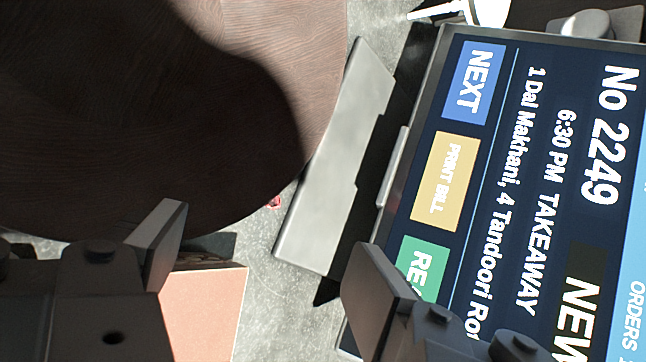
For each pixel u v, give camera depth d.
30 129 0.124
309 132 0.177
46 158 0.122
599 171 0.211
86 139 0.141
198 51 0.176
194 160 0.163
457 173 0.231
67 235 0.104
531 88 0.238
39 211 0.105
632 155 0.210
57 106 0.138
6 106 0.121
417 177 0.237
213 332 0.162
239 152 0.172
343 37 0.181
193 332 0.154
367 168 0.282
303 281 0.251
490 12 0.283
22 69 0.129
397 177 0.241
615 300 0.189
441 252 0.218
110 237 0.083
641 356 0.179
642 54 0.228
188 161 0.161
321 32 0.183
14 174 0.108
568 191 0.212
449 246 0.218
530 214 0.213
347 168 0.264
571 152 0.218
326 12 0.181
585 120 0.223
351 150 0.265
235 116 0.181
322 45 0.184
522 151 0.226
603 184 0.208
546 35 0.248
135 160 0.149
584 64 0.234
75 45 0.140
